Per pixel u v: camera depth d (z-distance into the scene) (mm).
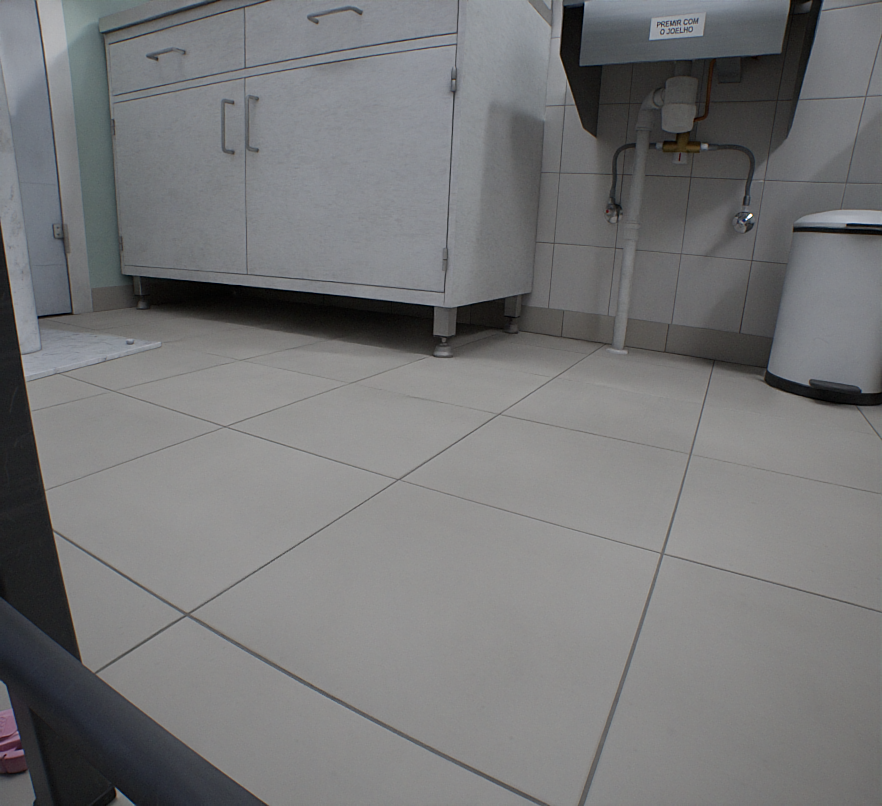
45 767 228
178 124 1509
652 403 1016
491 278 1382
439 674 363
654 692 350
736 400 1066
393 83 1158
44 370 994
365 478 656
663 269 1466
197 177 1516
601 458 748
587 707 338
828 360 1075
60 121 1549
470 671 367
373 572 474
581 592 458
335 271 1350
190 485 610
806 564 502
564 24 1113
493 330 1696
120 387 955
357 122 1224
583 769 294
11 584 203
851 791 284
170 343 1328
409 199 1206
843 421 963
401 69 1141
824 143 1215
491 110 1219
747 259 1356
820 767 296
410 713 329
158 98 1527
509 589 459
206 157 1482
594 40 1071
